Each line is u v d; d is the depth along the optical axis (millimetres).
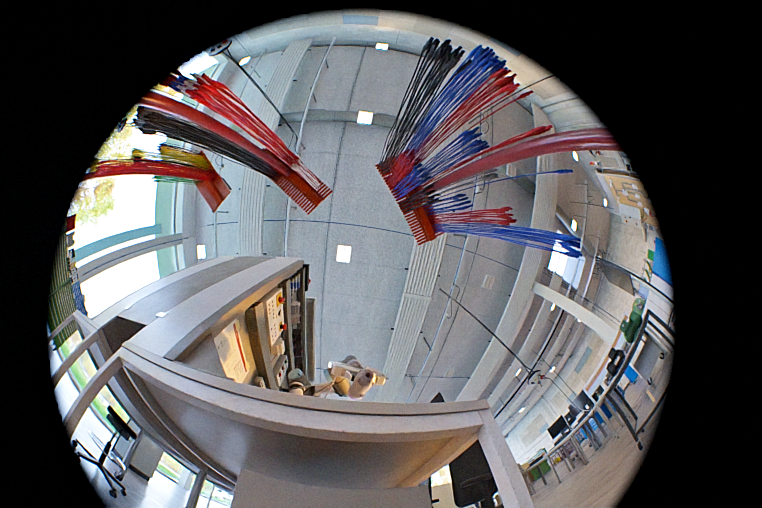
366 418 269
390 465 417
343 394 818
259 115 2518
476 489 700
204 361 317
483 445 248
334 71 2081
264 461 430
